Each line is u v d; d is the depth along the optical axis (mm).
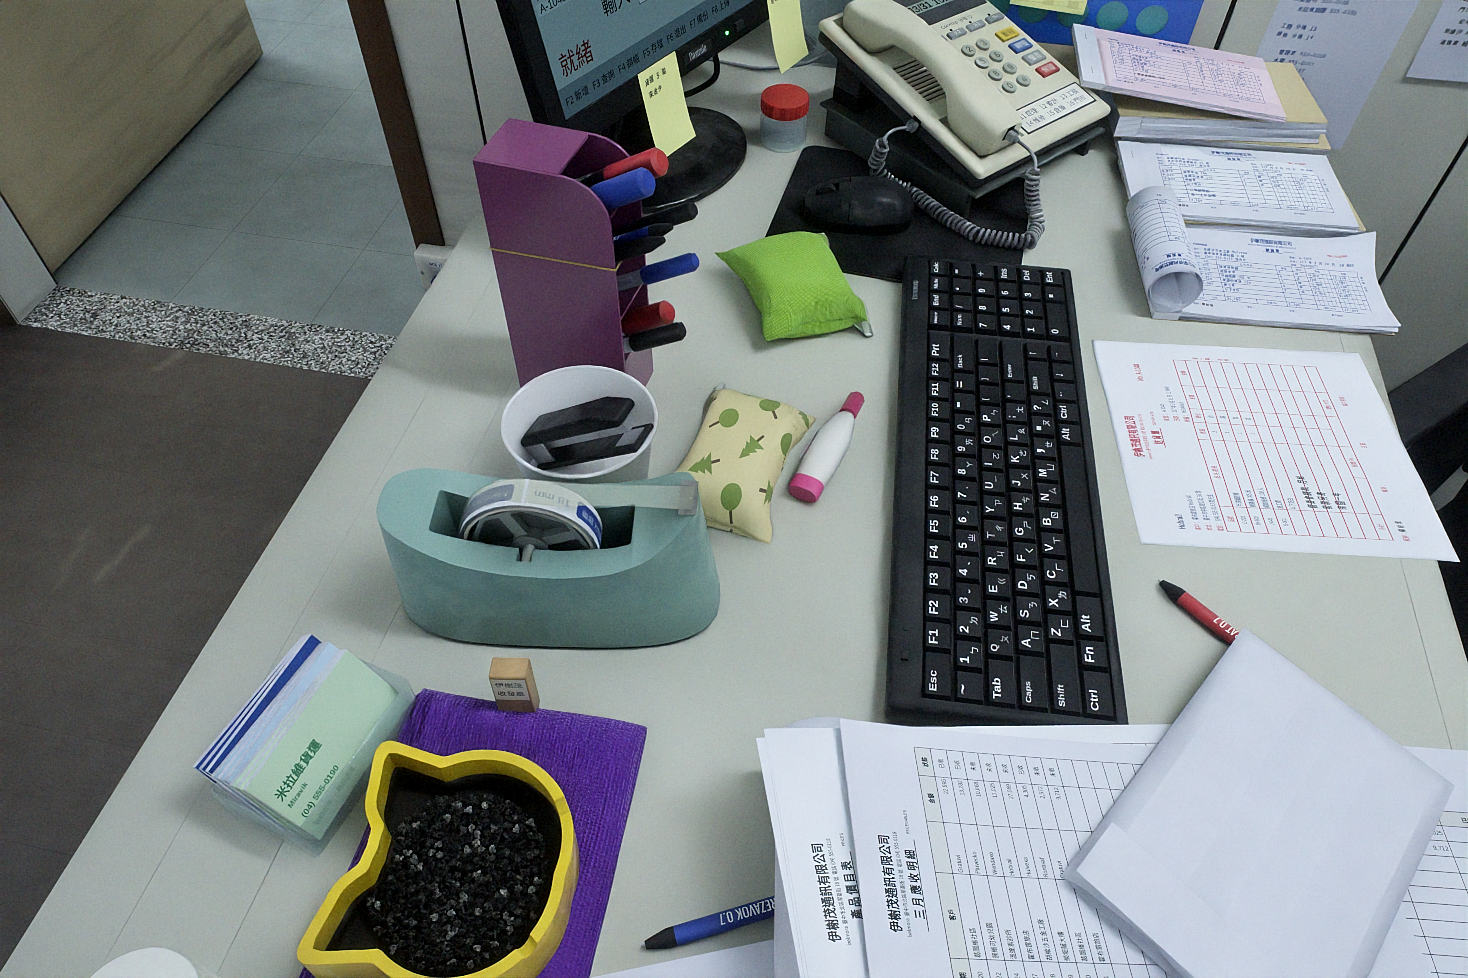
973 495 704
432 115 1416
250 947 534
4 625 1525
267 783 544
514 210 666
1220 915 511
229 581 1579
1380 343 1381
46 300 2009
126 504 1677
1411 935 539
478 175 654
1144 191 898
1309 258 904
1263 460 760
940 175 941
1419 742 613
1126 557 701
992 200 968
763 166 1010
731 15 921
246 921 542
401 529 595
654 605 621
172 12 2288
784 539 710
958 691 607
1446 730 619
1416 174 1199
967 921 488
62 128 2026
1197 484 744
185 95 2367
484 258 912
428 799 575
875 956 465
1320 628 665
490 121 1404
